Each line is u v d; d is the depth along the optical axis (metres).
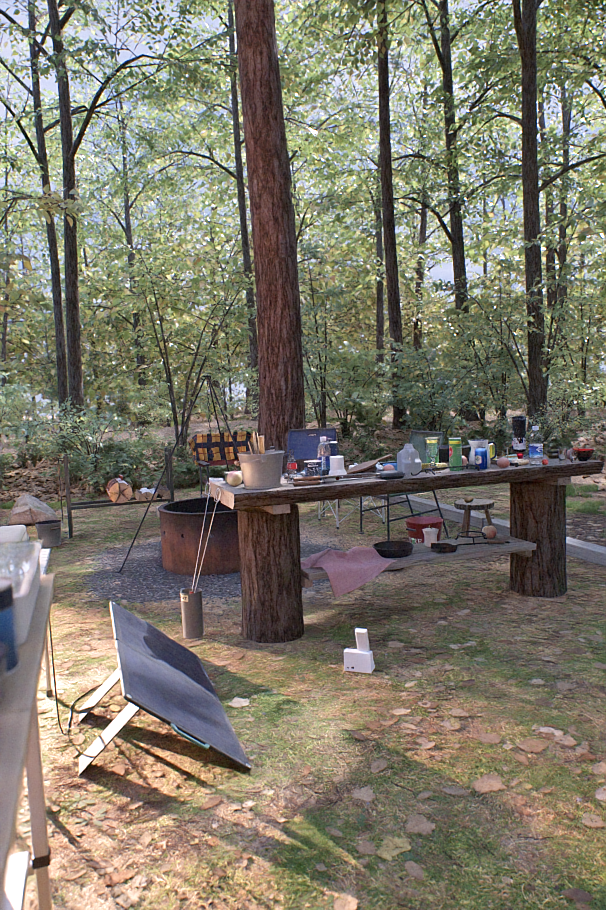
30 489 9.807
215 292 12.018
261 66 7.890
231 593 4.106
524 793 1.932
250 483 3.137
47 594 1.195
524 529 3.791
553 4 13.503
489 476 3.445
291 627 3.254
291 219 8.199
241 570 3.339
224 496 3.183
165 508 5.004
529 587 3.791
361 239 35.264
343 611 3.670
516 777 2.018
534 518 3.748
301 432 7.267
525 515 3.781
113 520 7.027
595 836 1.734
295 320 8.250
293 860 1.694
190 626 3.350
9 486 10.206
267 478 3.121
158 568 4.846
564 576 3.839
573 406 14.493
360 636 2.817
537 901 1.523
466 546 3.696
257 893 1.587
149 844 1.781
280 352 8.200
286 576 3.233
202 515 4.549
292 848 1.739
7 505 8.304
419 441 5.755
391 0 8.560
